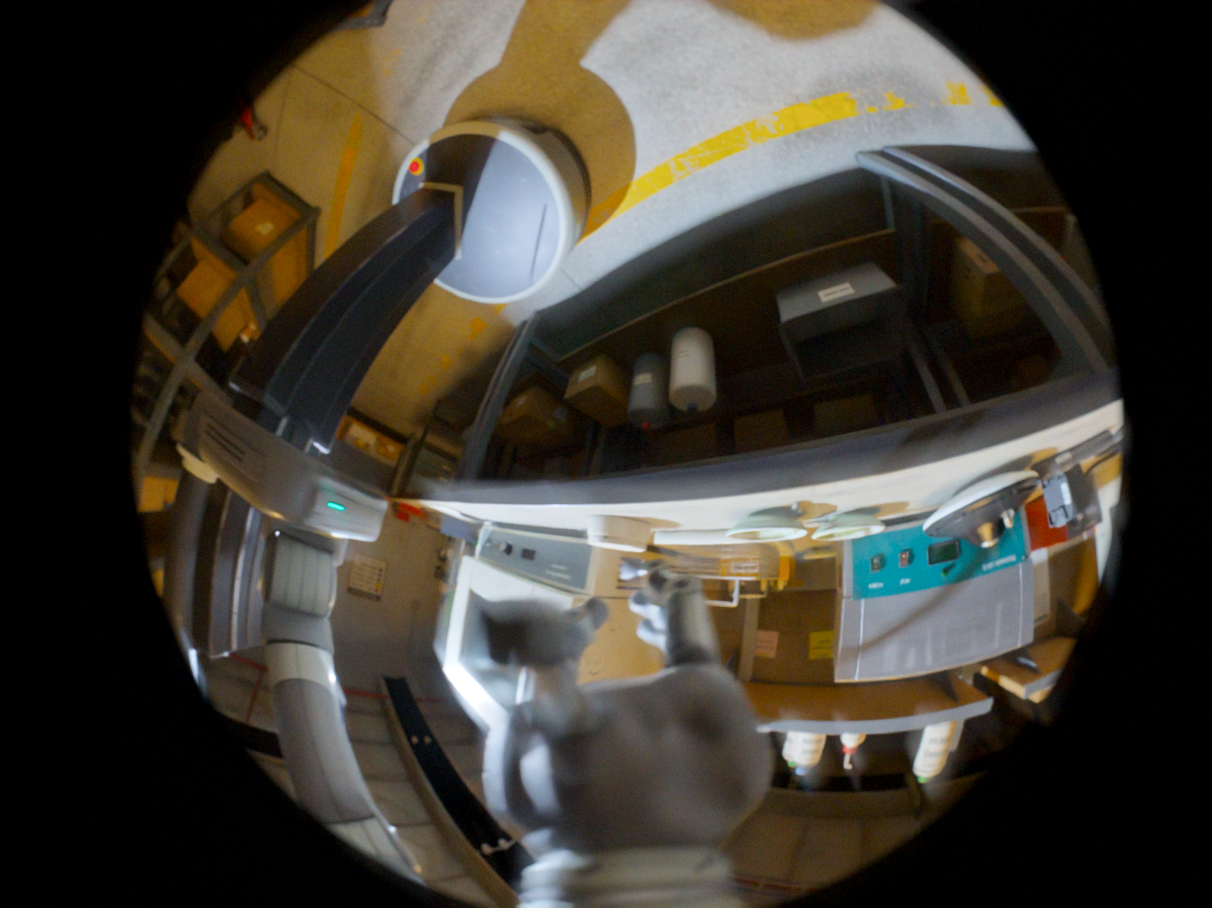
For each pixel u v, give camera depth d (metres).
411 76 0.240
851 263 0.575
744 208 0.675
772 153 0.493
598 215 0.777
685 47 0.267
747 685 0.612
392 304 0.461
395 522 2.938
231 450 0.102
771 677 0.618
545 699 0.053
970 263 0.310
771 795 1.022
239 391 0.163
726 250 0.826
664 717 0.060
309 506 0.169
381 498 0.342
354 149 0.389
